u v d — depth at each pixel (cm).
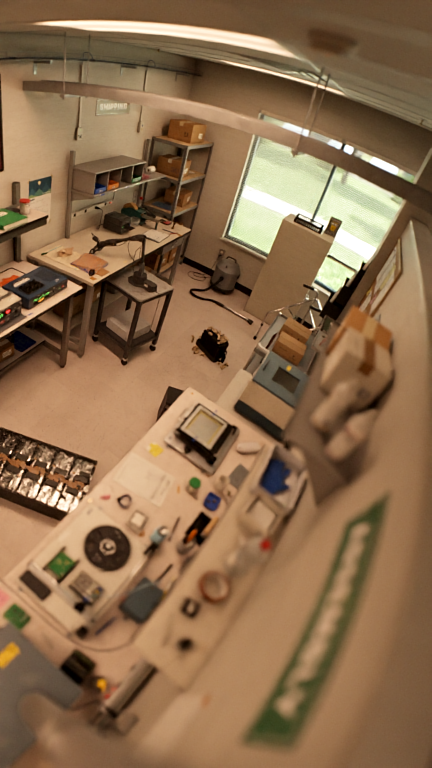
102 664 141.6
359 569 54.2
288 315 375.6
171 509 178.8
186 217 435.2
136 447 200.1
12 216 250.5
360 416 77.5
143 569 163.2
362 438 78.0
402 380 79.9
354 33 37.2
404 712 28.0
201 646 99.2
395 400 79.1
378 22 27.9
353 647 42.1
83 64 212.2
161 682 119.0
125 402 335.9
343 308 236.9
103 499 183.7
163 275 463.0
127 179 310.3
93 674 139.6
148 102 158.3
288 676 53.2
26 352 347.8
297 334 250.3
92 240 338.7
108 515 179.0
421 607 34.8
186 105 145.8
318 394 103.5
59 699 114.3
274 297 376.5
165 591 155.2
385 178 100.2
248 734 50.2
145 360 366.7
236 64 211.9
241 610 103.1
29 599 158.8
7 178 252.3
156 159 357.9
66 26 125.9
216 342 351.4
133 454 197.3
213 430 196.7
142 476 189.9
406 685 29.7
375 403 94.0
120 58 225.6
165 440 199.4
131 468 192.8
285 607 75.9
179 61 264.7
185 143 312.9
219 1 44.1
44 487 275.7
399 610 35.8
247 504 122.3
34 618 154.1
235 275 410.7
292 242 318.5
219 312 416.0
